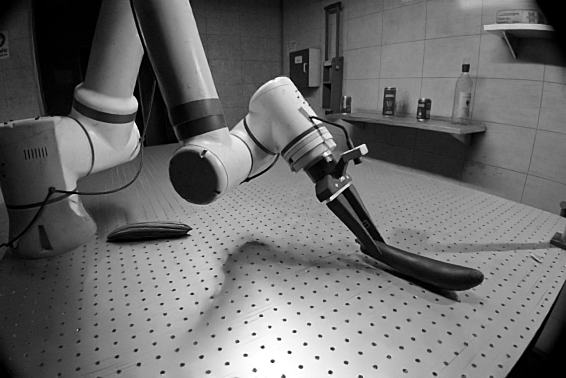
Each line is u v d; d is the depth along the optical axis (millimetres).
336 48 1882
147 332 377
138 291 460
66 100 4709
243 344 360
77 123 622
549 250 523
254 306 433
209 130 436
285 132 504
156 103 5510
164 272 512
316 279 493
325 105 2101
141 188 977
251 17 2354
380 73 1701
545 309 370
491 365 300
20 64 1653
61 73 4545
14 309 398
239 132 540
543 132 1017
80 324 384
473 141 1295
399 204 793
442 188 911
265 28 2443
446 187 920
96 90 618
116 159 730
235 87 2467
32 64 1693
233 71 2417
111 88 625
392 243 592
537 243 554
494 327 357
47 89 4503
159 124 5652
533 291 414
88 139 629
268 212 760
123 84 637
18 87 1688
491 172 1245
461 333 355
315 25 2123
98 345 350
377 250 497
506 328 354
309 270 511
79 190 972
